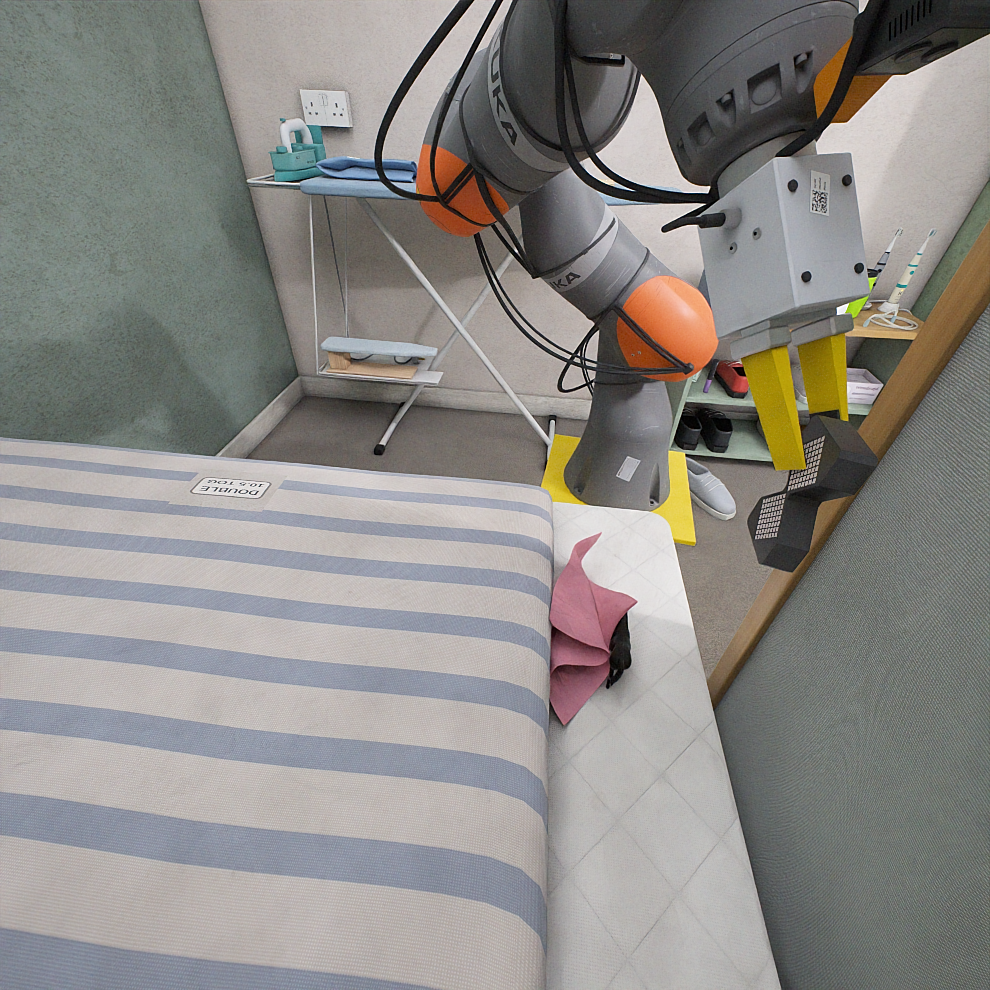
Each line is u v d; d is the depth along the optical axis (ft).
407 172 4.521
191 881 1.204
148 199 4.382
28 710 1.525
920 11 0.696
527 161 1.607
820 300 0.933
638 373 2.573
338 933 1.133
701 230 1.074
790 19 0.835
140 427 4.518
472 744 1.463
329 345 5.563
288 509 2.280
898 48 0.728
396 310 6.406
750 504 5.576
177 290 4.797
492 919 1.157
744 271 1.000
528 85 1.306
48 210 3.567
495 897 1.188
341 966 1.092
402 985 1.071
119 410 4.283
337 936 1.129
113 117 3.999
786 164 0.900
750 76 0.872
